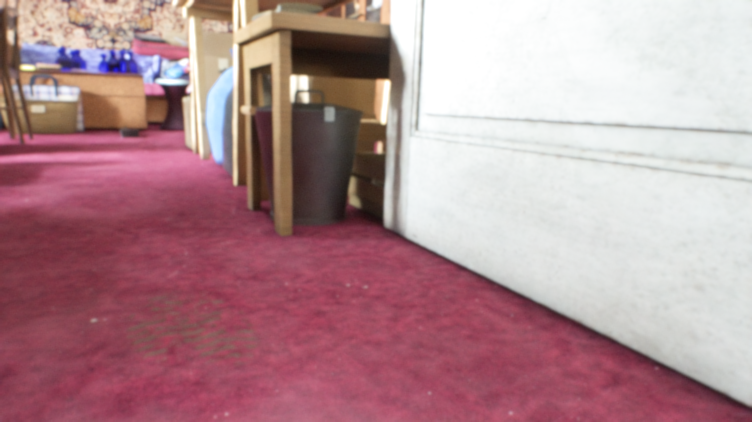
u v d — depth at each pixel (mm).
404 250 992
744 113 470
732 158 489
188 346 580
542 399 495
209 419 448
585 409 480
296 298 732
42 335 596
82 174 1838
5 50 2788
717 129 494
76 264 851
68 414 449
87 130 4252
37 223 1116
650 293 565
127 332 610
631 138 585
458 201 882
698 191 509
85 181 1688
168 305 693
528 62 714
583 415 471
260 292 751
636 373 550
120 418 446
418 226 1011
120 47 5696
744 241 474
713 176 500
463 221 873
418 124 1005
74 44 5506
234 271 840
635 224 575
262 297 732
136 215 1220
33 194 1440
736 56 473
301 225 1170
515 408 479
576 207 650
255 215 1259
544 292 711
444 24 890
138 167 2070
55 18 5382
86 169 1968
